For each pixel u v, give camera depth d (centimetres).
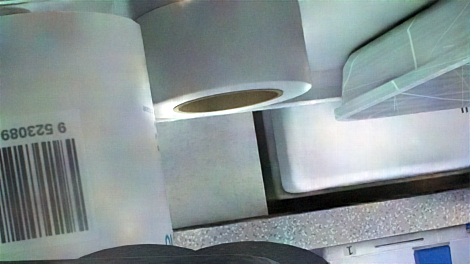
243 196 108.2
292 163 106.6
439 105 40.3
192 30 26.2
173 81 26.5
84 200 20.5
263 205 108.9
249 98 30.0
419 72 30.9
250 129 108.9
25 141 20.2
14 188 20.2
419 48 31.5
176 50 26.4
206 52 26.2
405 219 110.2
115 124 21.2
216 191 107.1
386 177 110.5
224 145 107.7
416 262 158.2
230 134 108.0
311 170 106.7
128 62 21.8
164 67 26.7
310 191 113.5
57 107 20.4
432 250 156.9
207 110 30.0
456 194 112.6
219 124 107.7
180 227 105.6
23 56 20.3
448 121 112.7
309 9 29.8
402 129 110.7
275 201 114.2
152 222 21.8
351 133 108.5
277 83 26.9
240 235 103.6
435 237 123.2
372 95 34.4
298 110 106.6
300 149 106.4
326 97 41.9
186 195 106.0
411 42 32.1
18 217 20.2
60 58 20.5
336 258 119.6
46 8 20.5
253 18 26.4
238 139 108.3
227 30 26.2
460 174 122.8
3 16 20.2
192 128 106.6
